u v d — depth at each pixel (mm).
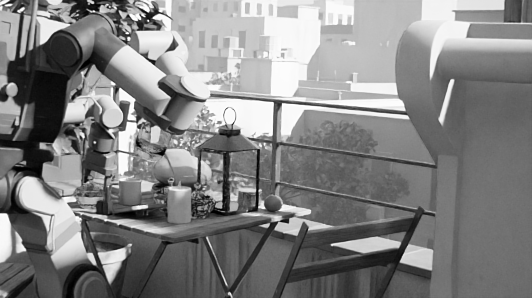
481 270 1393
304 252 2975
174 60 1937
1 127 1827
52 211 1975
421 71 1262
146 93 1787
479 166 1377
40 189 1937
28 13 1952
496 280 1378
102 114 2340
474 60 1233
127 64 1789
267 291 3143
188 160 2686
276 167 3191
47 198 1958
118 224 2281
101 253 3349
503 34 1325
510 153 1340
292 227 3112
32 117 1872
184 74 1899
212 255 2795
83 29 1779
